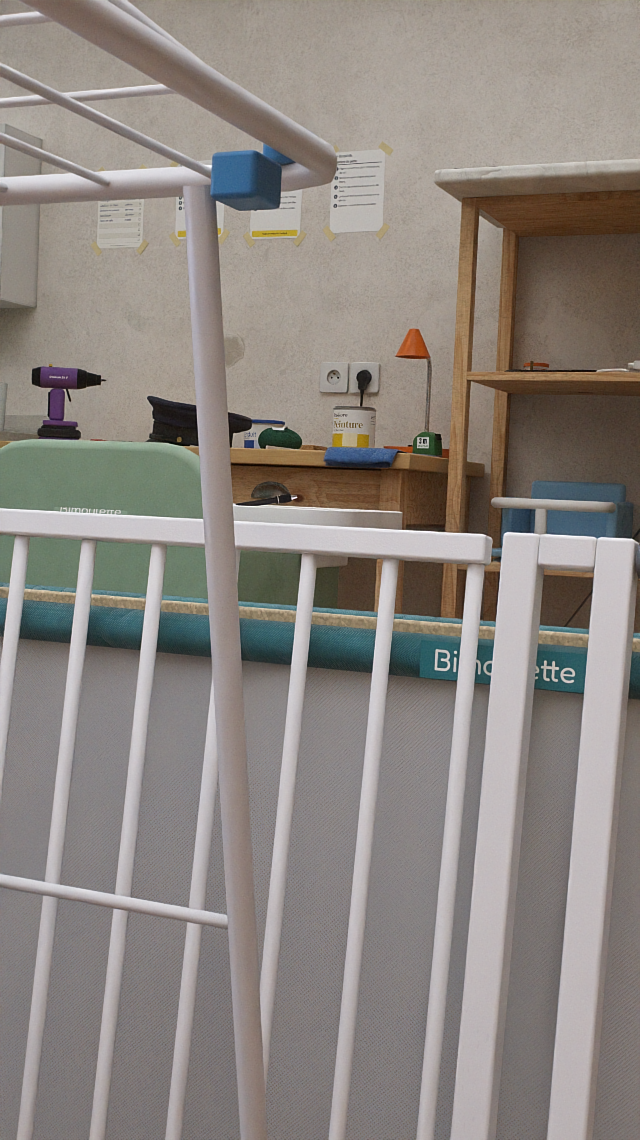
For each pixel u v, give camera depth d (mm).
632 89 3434
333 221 3761
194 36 3914
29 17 567
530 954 961
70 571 1479
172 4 3939
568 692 942
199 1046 1065
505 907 903
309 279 3796
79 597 1063
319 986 1023
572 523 3426
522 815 925
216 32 3886
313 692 1018
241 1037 760
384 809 998
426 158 3652
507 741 913
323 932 1021
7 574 1513
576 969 881
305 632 987
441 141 3634
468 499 3584
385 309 3710
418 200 3664
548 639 996
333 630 1003
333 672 1061
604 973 891
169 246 3966
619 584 895
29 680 1170
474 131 3598
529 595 917
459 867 977
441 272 3645
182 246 3949
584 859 886
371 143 3712
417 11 3650
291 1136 1036
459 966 979
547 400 3542
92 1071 1105
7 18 571
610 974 940
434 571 3677
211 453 682
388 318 3708
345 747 1009
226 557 695
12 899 1131
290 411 3830
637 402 3452
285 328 3829
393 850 997
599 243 3478
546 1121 960
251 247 3863
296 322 3815
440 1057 922
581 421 3509
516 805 909
